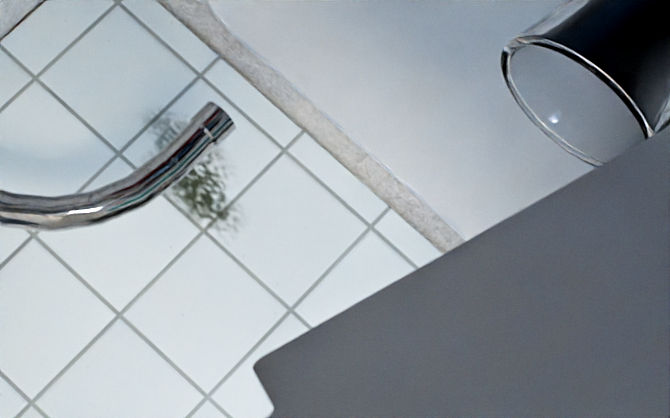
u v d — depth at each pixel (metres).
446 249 1.272
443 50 1.278
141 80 1.288
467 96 1.268
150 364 1.216
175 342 1.223
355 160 1.289
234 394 1.214
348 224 1.263
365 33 1.279
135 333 1.222
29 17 1.298
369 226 1.264
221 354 1.222
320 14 1.282
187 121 1.280
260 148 1.278
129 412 1.203
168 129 1.277
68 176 1.258
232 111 1.286
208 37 1.313
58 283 1.230
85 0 1.306
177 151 0.952
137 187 0.943
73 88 1.281
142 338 1.222
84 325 1.221
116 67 1.290
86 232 1.245
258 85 1.303
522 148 1.258
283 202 1.265
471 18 1.286
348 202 1.269
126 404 1.205
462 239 1.275
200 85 1.291
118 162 1.265
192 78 1.292
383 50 1.276
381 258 1.257
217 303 1.235
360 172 1.286
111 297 1.230
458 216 1.241
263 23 1.278
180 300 1.233
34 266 1.233
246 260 1.248
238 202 1.262
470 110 1.265
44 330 1.218
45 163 1.260
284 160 1.276
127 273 1.237
